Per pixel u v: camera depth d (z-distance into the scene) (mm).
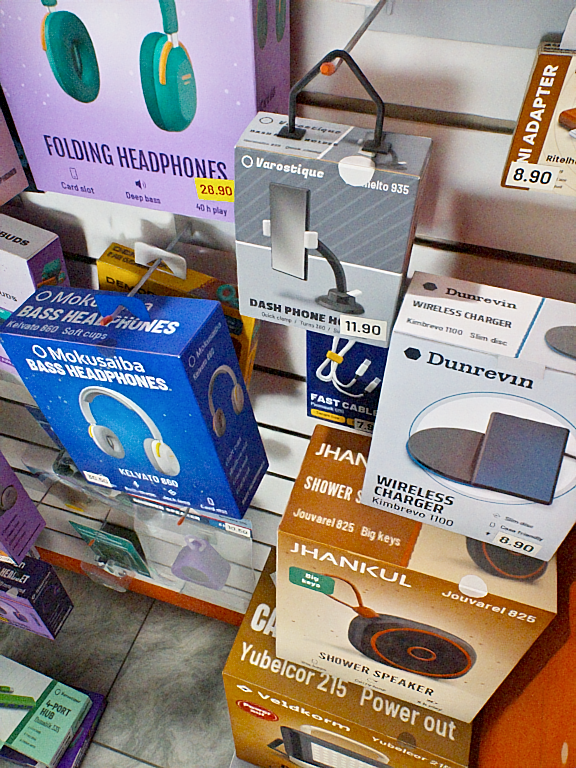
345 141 333
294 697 613
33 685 1110
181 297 530
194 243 582
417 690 584
